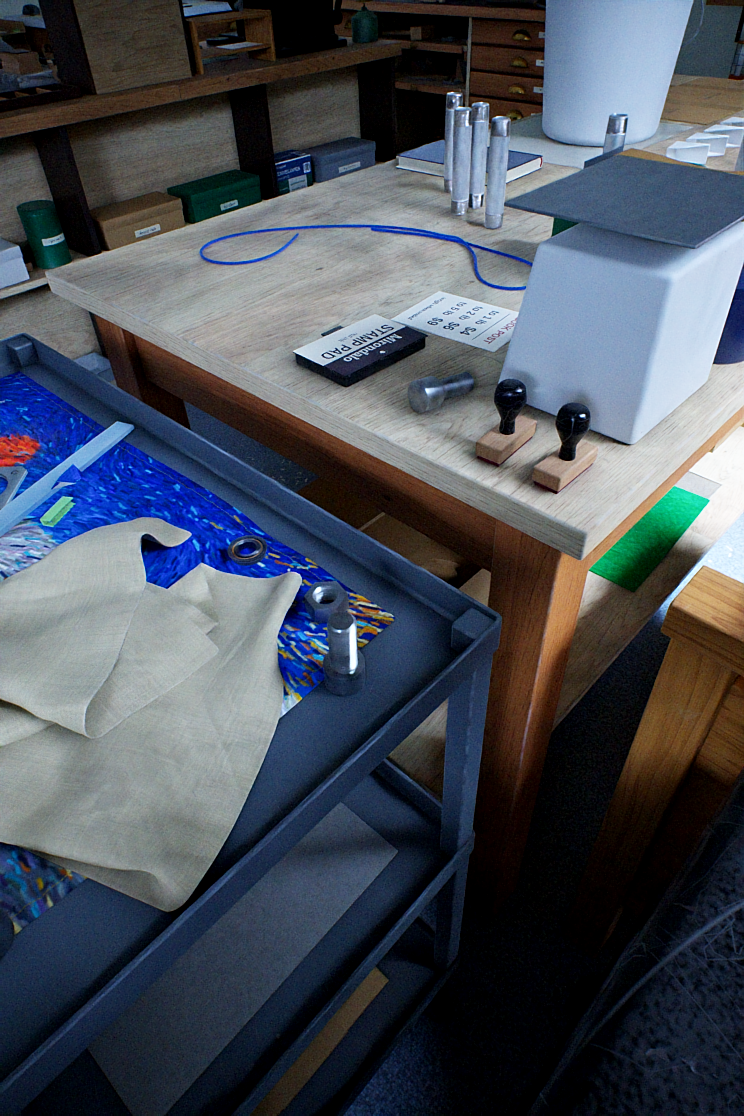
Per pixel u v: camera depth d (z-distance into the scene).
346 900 0.724
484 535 0.701
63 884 0.414
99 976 0.378
